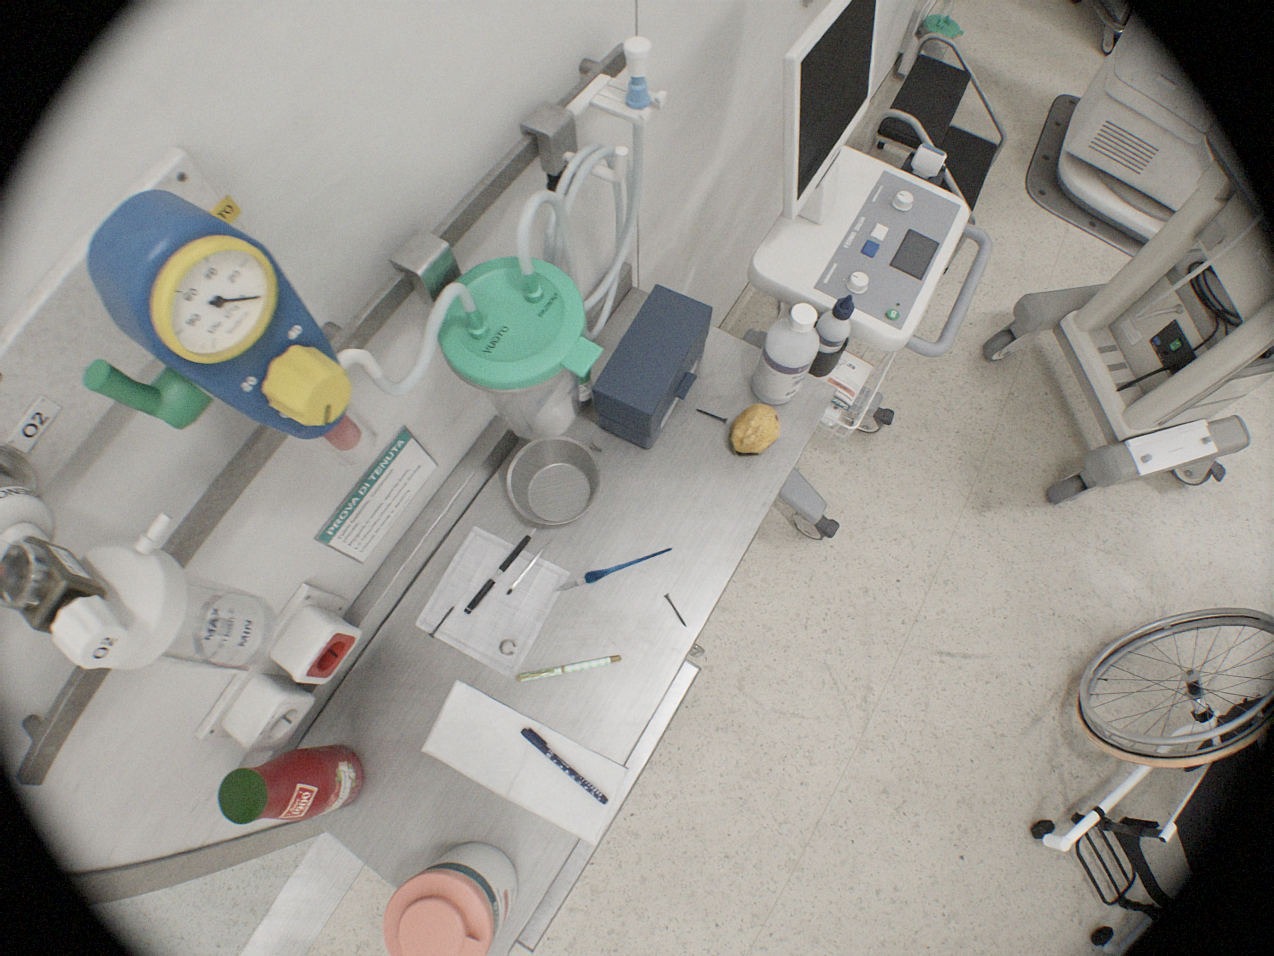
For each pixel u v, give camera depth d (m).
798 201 0.875
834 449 1.849
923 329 1.998
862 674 1.613
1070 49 2.603
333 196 0.429
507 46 0.498
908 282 0.981
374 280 0.514
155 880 0.613
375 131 0.429
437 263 0.498
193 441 0.426
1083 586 1.677
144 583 0.298
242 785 0.541
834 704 1.587
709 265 1.466
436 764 0.737
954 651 1.626
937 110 1.781
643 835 1.484
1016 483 1.796
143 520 0.416
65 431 0.315
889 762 1.530
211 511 0.435
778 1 0.967
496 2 0.458
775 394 0.872
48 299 0.271
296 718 0.655
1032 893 1.392
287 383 0.293
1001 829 1.456
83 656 0.241
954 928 1.374
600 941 1.395
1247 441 1.525
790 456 0.875
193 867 0.684
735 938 1.391
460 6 0.429
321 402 0.302
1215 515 1.740
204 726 0.587
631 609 0.802
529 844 0.703
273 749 0.640
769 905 1.416
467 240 0.600
